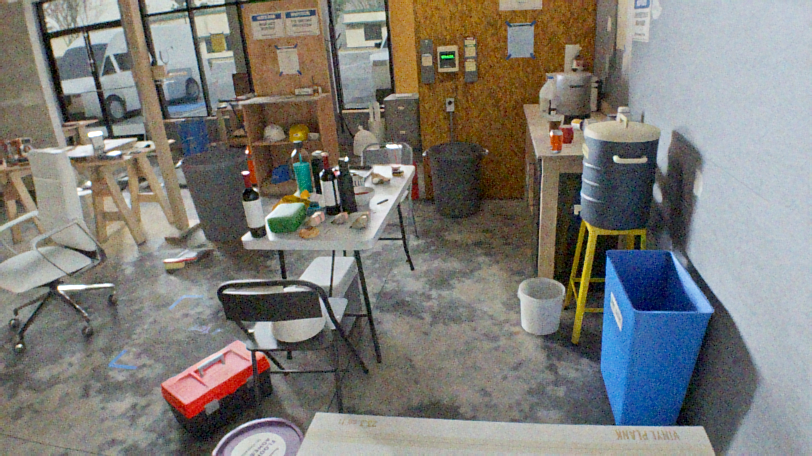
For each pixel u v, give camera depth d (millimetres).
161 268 3597
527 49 4059
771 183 1359
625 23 2985
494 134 4398
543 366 2369
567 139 2780
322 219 2259
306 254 3707
